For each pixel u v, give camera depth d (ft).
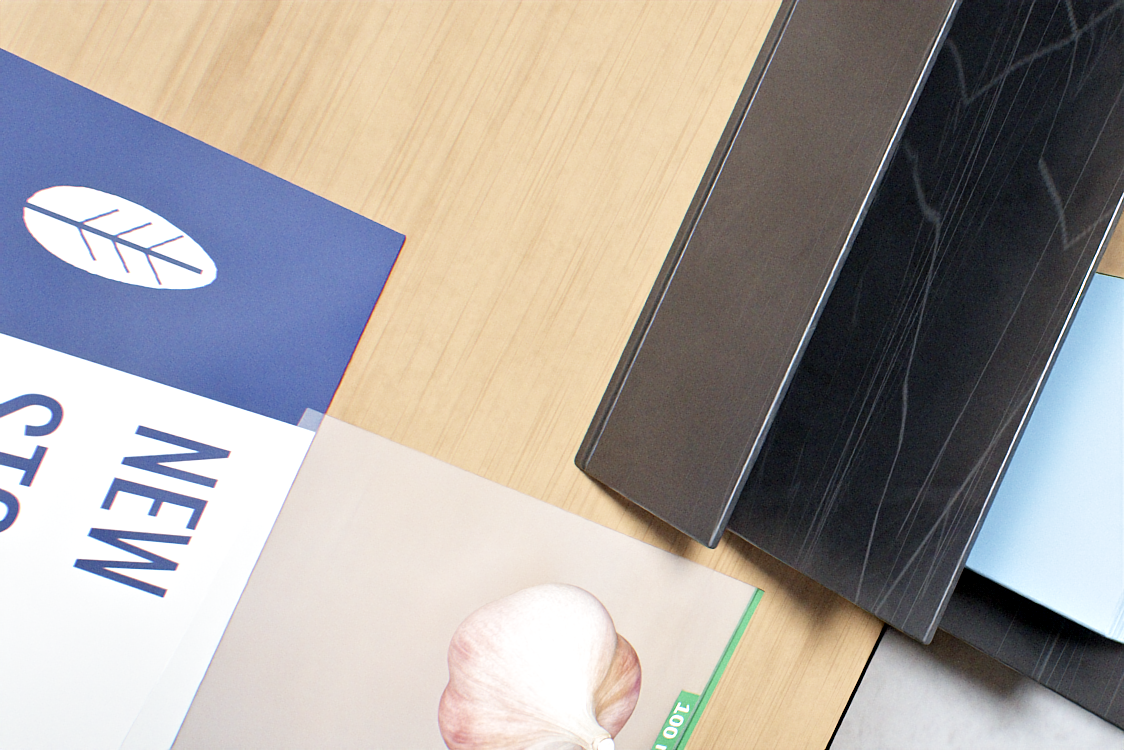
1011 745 1.243
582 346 1.023
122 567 0.823
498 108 0.915
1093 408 0.903
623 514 1.103
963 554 0.897
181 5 0.758
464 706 0.963
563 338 1.009
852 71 0.956
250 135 0.805
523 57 0.916
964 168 1.024
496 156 0.924
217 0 0.770
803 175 0.956
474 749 0.962
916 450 0.959
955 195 1.021
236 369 0.836
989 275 0.966
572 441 1.044
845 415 1.025
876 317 1.038
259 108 0.804
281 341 0.851
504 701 0.955
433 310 0.926
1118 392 0.892
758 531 1.051
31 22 0.710
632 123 0.995
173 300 0.798
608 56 0.963
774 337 0.917
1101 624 0.841
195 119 0.781
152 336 0.796
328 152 0.842
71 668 0.820
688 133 1.034
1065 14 1.002
